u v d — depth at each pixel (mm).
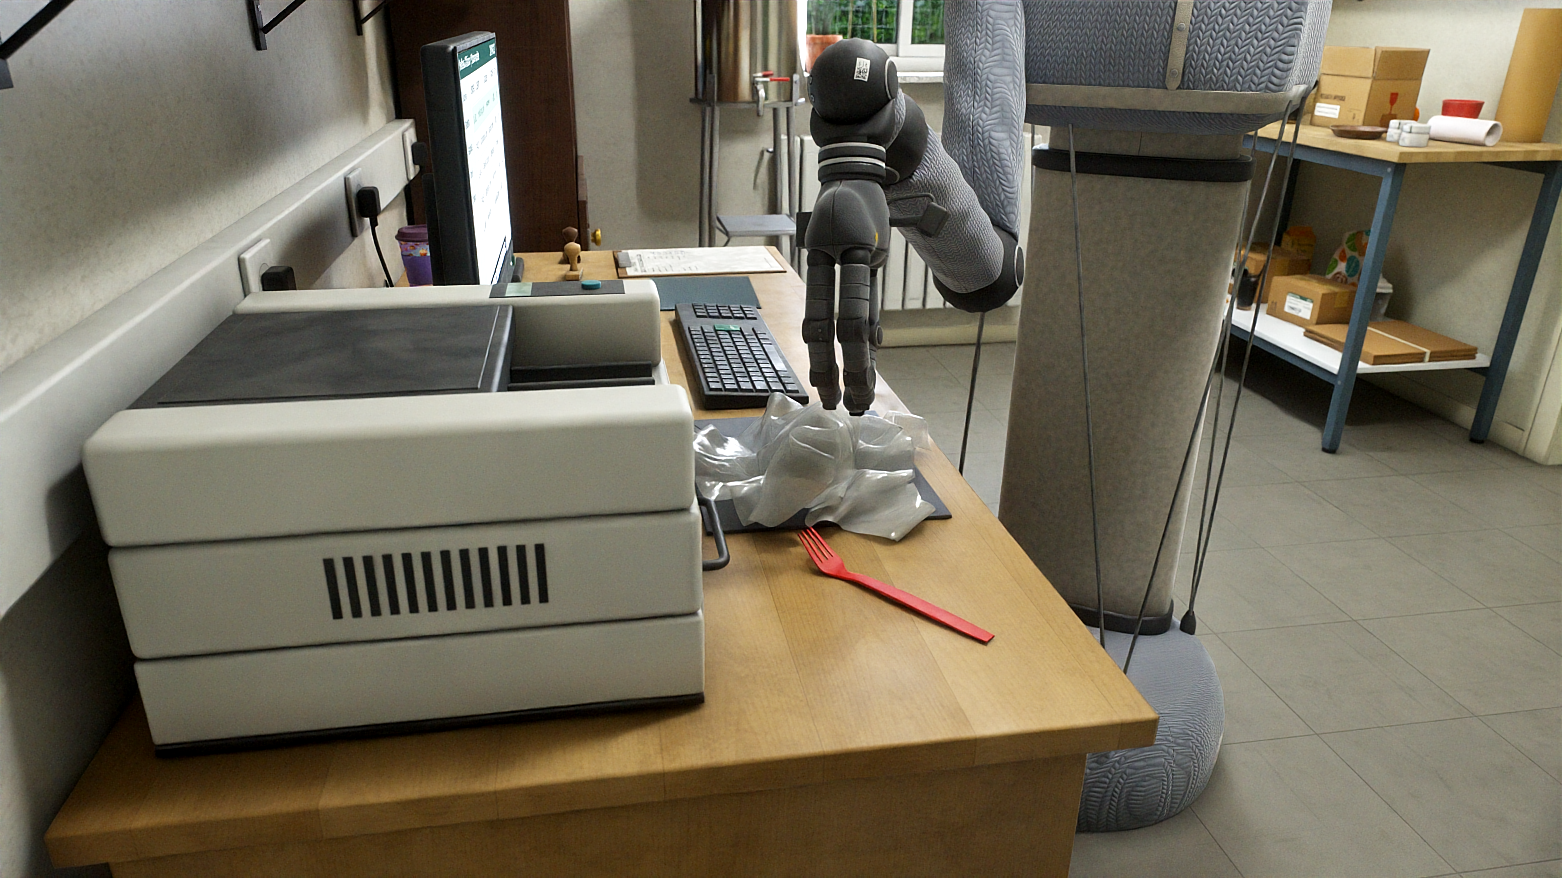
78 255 750
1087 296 1683
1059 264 1688
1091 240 1650
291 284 1022
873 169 892
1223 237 1586
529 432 651
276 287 1007
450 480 654
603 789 691
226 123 1078
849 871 784
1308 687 2012
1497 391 3098
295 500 642
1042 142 3808
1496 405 3117
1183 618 1860
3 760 624
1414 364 3059
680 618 724
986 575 936
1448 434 3229
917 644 833
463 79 1079
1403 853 1617
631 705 742
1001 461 3000
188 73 981
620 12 3402
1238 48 1277
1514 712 1947
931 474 1137
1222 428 3255
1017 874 815
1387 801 1724
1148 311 1651
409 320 859
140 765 692
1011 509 1883
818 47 3453
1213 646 2138
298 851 693
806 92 3598
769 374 1375
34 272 690
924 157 1010
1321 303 3321
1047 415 1783
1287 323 3447
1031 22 1373
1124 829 1655
